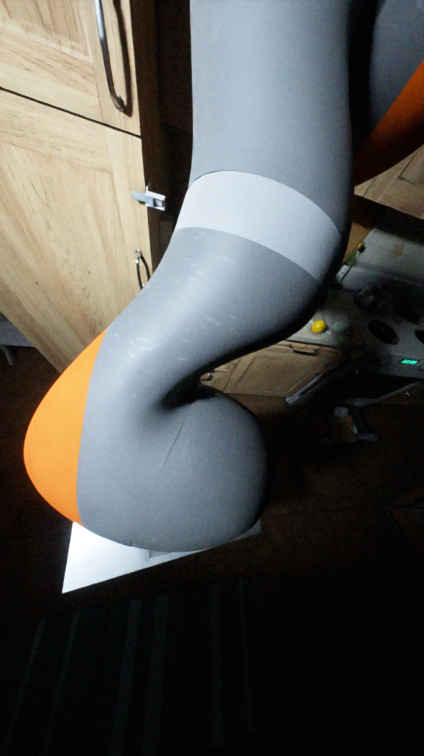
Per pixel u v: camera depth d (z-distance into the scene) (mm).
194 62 121
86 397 136
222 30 101
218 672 920
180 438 147
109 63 327
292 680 966
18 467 1131
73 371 148
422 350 1198
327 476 1560
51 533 1025
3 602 878
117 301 789
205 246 118
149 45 410
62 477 140
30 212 529
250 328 134
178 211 1003
